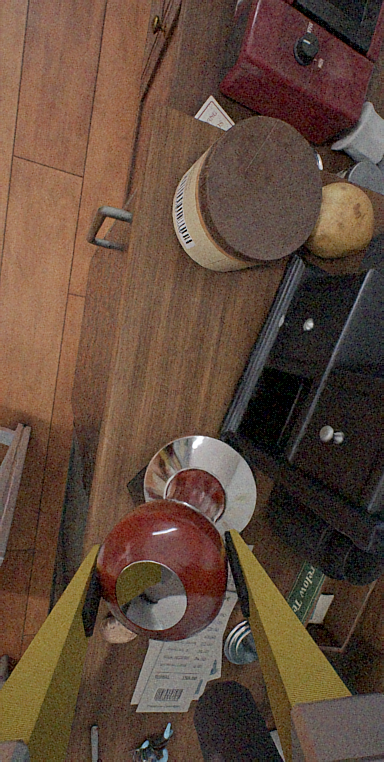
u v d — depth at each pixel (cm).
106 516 42.8
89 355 79.9
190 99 58.9
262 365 43.1
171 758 53.7
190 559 10.8
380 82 68.8
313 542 40.3
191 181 32.6
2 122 102.1
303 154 31.5
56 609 10.2
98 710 47.9
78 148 109.2
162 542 10.9
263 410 44.3
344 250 39.6
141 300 39.1
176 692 51.1
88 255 116.0
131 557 10.9
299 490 30.4
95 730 48.1
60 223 111.7
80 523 79.3
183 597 10.6
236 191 30.3
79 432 80.3
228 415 44.1
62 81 104.7
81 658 10.1
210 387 43.8
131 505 43.6
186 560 10.7
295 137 31.0
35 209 108.9
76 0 102.0
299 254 44.0
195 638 50.1
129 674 48.3
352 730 6.1
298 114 59.2
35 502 126.3
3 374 115.0
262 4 49.7
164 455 18.7
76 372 109.9
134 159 98.3
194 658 50.9
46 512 128.2
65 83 105.0
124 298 38.9
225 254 33.4
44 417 121.6
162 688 50.2
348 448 29.9
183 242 37.8
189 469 17.8
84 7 102.9
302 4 51.1
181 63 57.5
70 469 112.6
